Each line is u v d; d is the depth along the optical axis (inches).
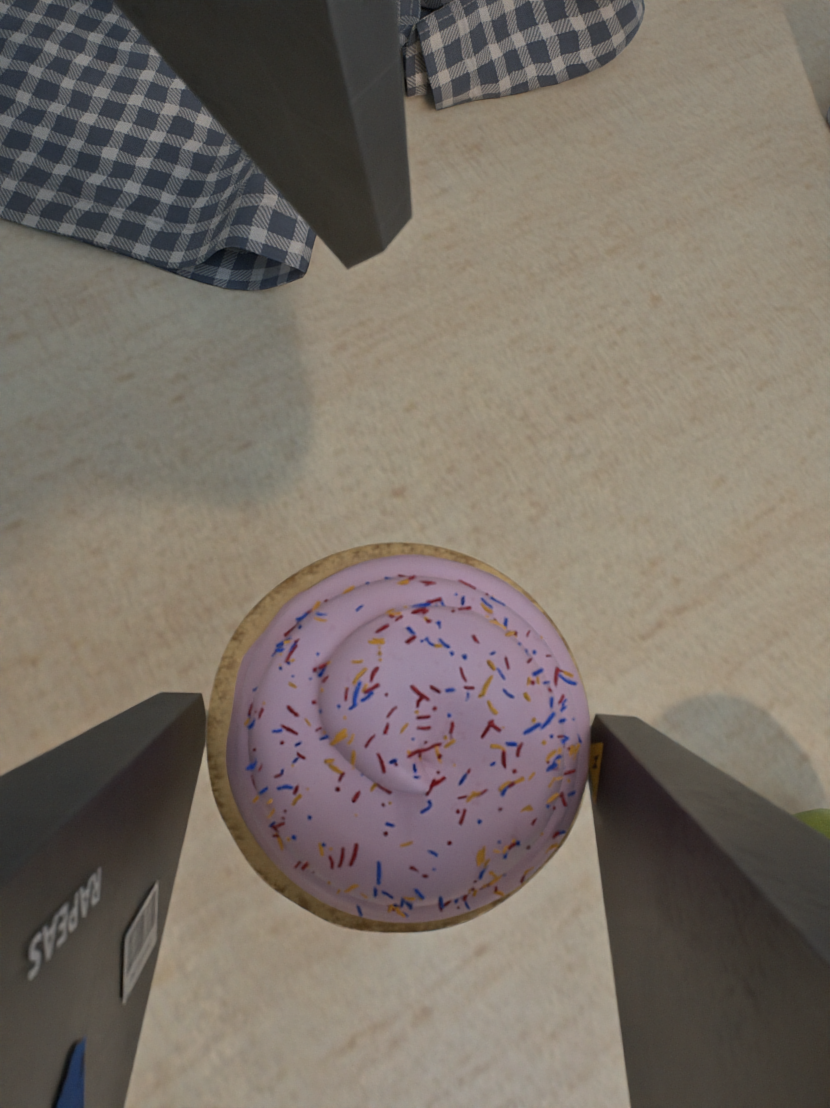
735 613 12.25
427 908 4.90
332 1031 9.66
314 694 4.77
